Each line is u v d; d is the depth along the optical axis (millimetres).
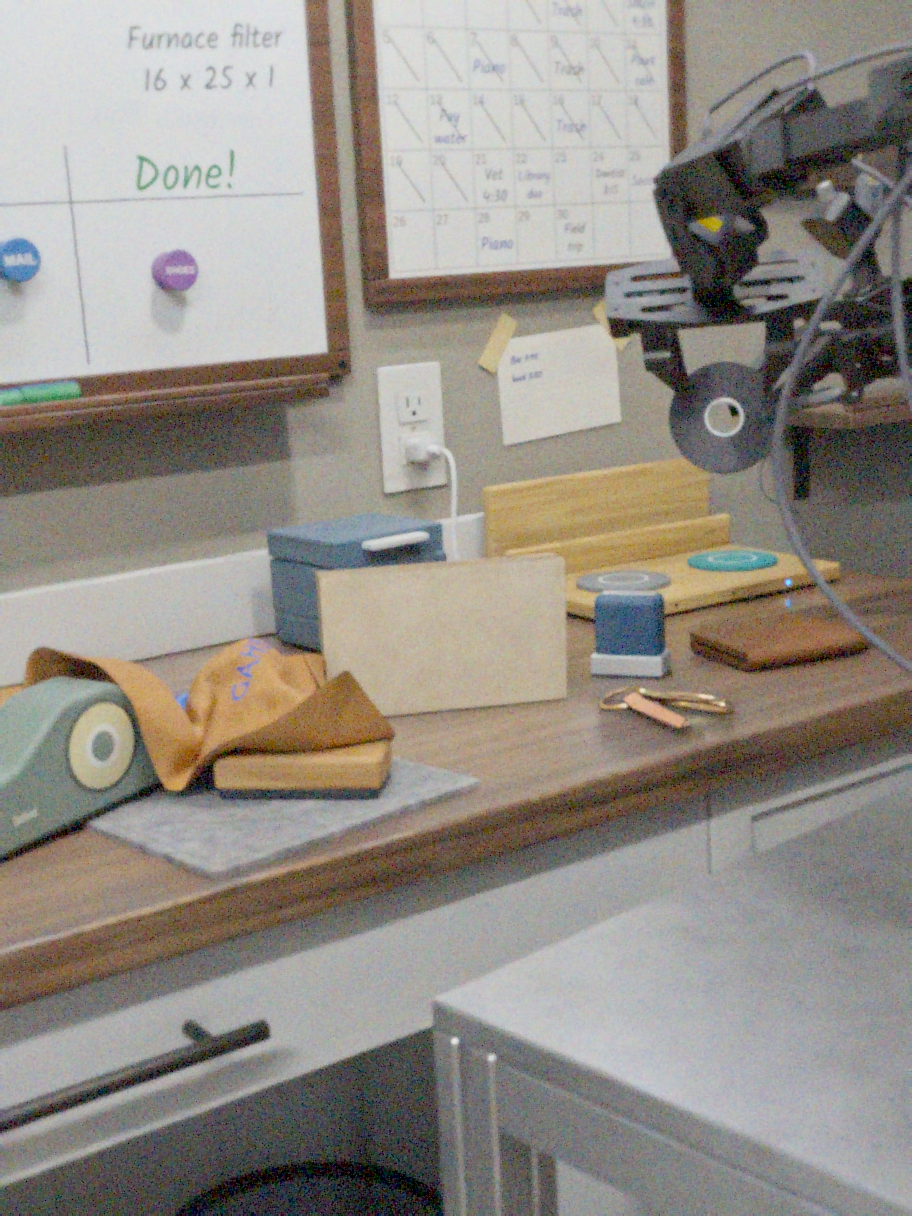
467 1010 768
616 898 1114
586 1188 1350
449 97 1528
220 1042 908
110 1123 916
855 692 1211
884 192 1896
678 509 1703
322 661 1173
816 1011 748
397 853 968
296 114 1440
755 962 802
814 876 903
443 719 1199
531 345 1635
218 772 1027
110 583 1398
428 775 1061
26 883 925
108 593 1398
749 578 1534
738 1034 731
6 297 1317
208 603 1454
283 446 1493
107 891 907
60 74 1316
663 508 1692
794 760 1155
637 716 1181
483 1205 781
